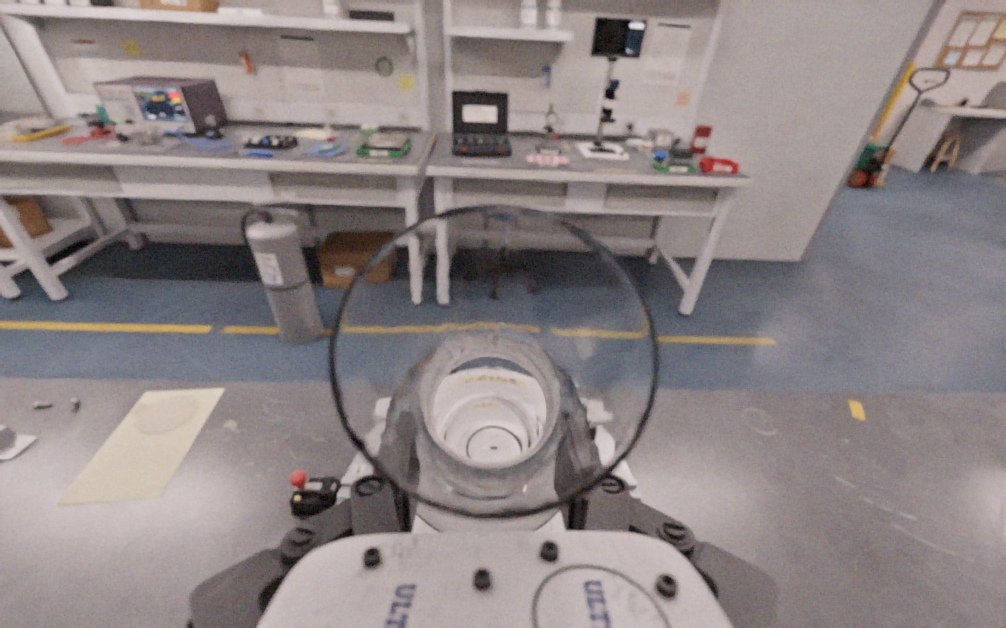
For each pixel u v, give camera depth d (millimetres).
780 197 2867
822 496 619
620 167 2031
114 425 670
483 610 83
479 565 94
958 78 5475
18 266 2355
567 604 85
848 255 3308
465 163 1975
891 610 499
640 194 2072
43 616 459
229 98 2452
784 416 746
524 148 2259
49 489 578
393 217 2900
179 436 657
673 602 87
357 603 85
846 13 2267
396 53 2298
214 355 2050
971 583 527
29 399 706
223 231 2811
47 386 731
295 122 2534
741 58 2381
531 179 2007
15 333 2122
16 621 454
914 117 5558
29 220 2534
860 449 693
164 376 1921
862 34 2325
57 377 1888
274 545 530
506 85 2399
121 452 629
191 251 2909
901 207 4323
